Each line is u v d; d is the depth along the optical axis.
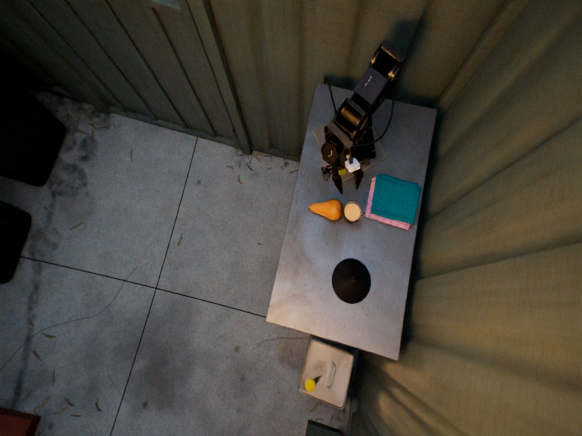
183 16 1.413
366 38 1.336
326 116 1.458
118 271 2.388
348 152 1.200
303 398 2.254
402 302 1.334
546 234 0.748
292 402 2.251
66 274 2.386
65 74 2.170
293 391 2.261
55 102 2.579
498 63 1.099
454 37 1.217
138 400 2.260
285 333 2.317
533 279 0.718
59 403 2.263
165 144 2.532
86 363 2.297
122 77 2.026
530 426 0.663
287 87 1.696
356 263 1.336
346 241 1.372
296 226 1.382
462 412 0.889
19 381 2.286
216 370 2.283
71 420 2.248
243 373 2.279
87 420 2.246
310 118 1.456
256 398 2.255
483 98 1.166
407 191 1.386
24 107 2.169
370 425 1.793
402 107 1.462
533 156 0.807
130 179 2.490
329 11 1.235
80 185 2.483
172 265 2.392
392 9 1.170
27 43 1.974
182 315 2.339
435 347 1.156
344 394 1.938
